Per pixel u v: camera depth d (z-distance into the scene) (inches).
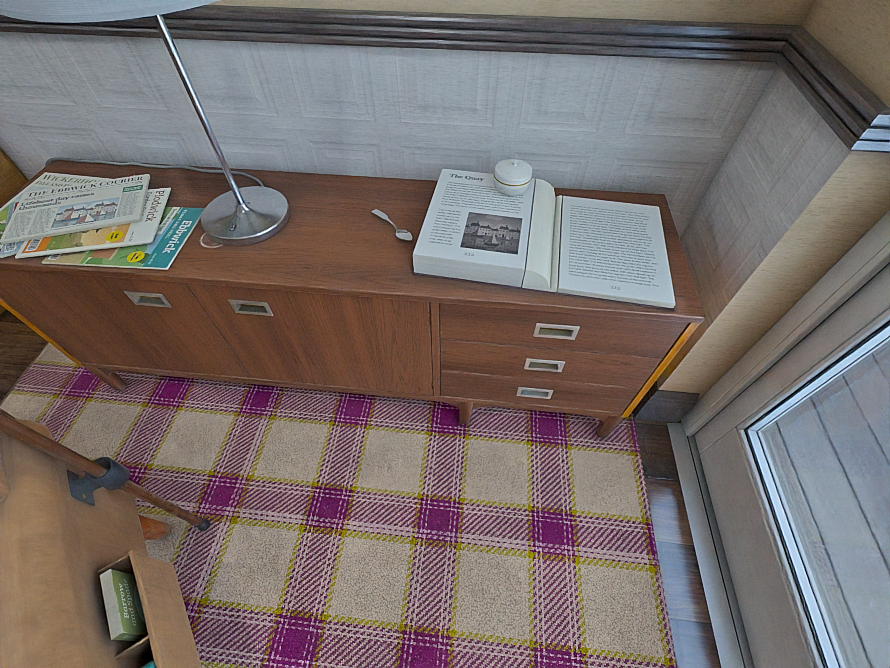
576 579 44.08
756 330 40.42
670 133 39.15
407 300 35.89
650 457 52.00
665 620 41.96
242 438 53.35
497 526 47.14
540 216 37.63
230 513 48.04
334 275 36.24
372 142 42.94
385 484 49.91
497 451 52.26
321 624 41.84
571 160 42.23
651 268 35.73
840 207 29.55
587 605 42.72
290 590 43.56
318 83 38.92
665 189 43.64
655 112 37.84
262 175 45.01
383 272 36.44
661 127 38.81
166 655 28.17
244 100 40.90
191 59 38.42
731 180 39.12
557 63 35.59
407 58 36.49
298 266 36.90
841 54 27.91
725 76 35.05
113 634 27.01
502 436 53.41
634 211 40.24
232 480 50.24
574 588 43.60
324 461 51.57
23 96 42.97
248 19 34.74
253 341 43.57
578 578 44.13
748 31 31.84
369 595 43.28
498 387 45.72
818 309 34.42
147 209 40.71
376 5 33.70
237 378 50.36
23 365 60.18
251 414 55.31
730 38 32.48
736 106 36.76
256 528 47.09
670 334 35.80
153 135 44.91
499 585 43.77
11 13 21.55
